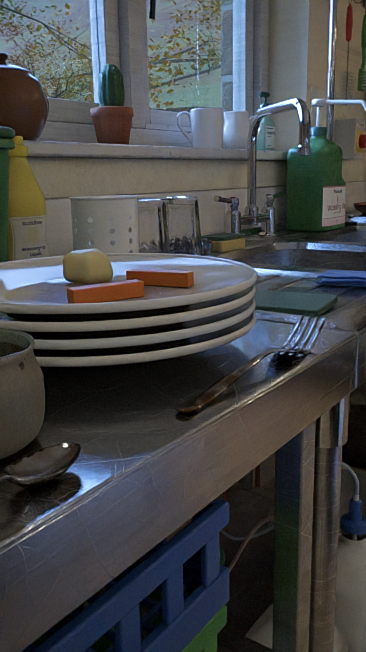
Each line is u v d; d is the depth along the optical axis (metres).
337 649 0.843
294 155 1.693
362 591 0.957
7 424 0.304
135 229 0.888
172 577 0.479
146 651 0.459
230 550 1.450
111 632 0.497
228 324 0.452
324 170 1.665
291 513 0.602
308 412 0.490
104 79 1.243
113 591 0.424
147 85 1.512
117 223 0.859
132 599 0.435
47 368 0.475
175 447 0.342
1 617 0.252
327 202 1.692
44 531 0.266
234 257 1.304
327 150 1.659
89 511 0.289
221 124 1.508
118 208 0.855
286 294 0.801
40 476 0.299
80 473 0.306
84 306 0.396
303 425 0.484
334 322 0.602
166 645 0.479
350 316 0.625
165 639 0.477
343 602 0.965
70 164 1.128
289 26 1.865
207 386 0.427
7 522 0.263
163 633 0.476
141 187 1.298
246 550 1.449
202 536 0.505
